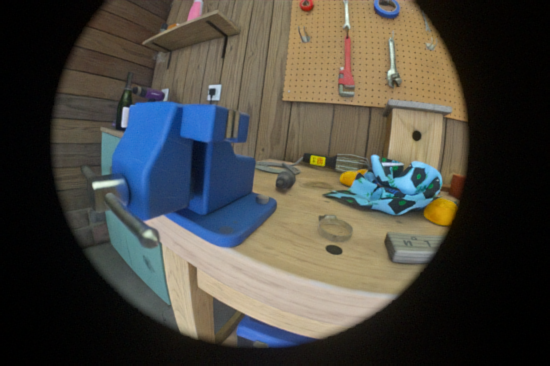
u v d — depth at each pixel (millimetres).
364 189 340
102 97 899
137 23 985
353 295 93
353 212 249
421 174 242
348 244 161
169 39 938
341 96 603
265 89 792
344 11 602
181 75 1057
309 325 156
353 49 597
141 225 78
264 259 134
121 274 720
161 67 1172
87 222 824
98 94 870
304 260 135
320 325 149
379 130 582
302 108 716
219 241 141
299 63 695
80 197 796
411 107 311
